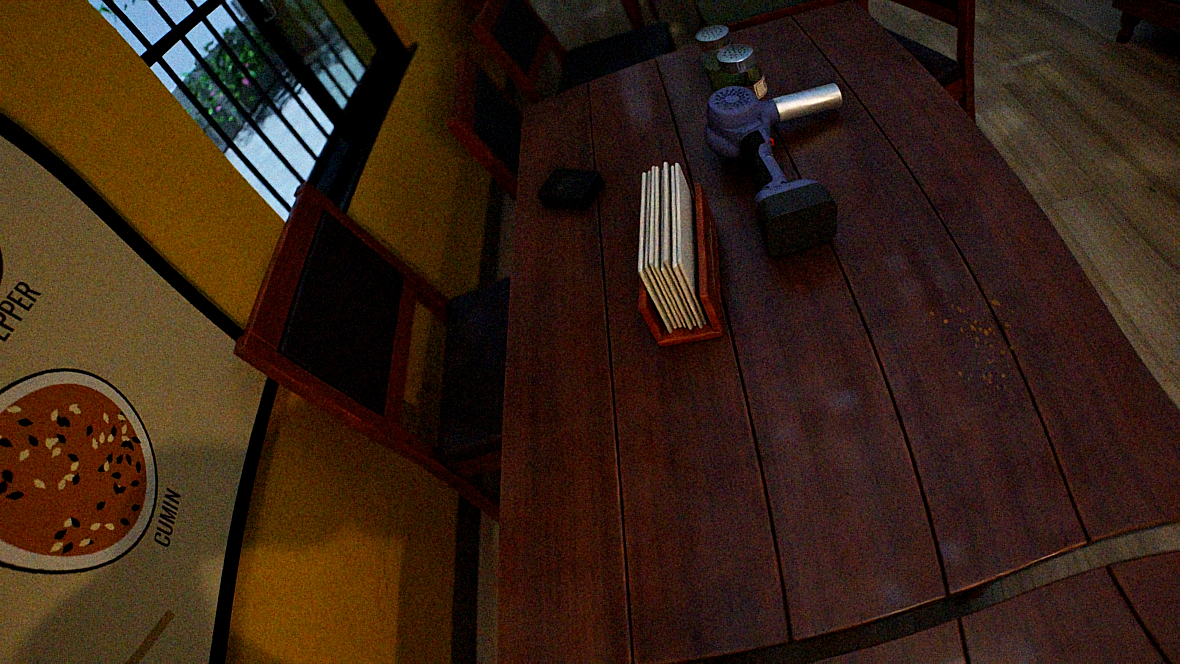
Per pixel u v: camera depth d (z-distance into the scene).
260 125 5.177
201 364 0.795
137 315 0.690
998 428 0.429
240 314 0.931
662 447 0.564
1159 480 0.331
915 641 0.361
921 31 1.976
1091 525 0.339
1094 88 1.446
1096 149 1.320
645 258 0.564
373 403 0.990
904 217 0.602
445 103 2.041
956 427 0.449
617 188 0.830
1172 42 1.417
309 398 0.885
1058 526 0.353
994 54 1.736
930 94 0.697
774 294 0.617
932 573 0.388
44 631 0.449
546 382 0.671
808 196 0.586
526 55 1.809
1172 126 1.245
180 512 0.670
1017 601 0.338
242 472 0.812
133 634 0.527
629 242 0.753
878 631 0.953
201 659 0.600
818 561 0.439
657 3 2.958
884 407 0.492
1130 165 1.238
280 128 4.674
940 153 0.632
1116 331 0.411
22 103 0.568
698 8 1.737
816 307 0.585
